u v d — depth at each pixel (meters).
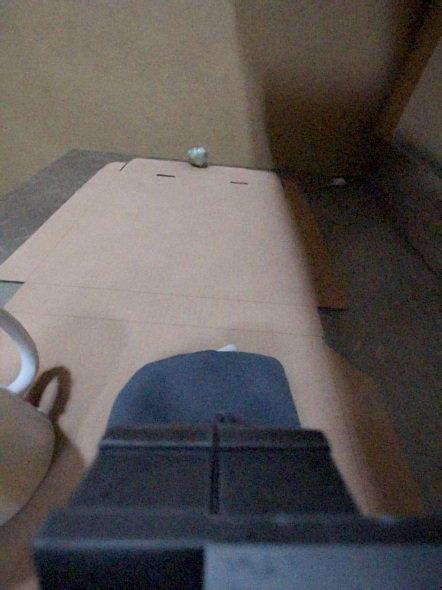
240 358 0.211
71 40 0.546
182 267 0.337
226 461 0.051
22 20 0.526
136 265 0.332
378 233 0.450
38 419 0.174
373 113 0.620
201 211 0.445
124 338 0.254
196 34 0.531
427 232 0.398
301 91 0.594
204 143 0.684
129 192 0.472
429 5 0.488
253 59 0.556
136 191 0.477
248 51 0.547
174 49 0.550
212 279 0.325
